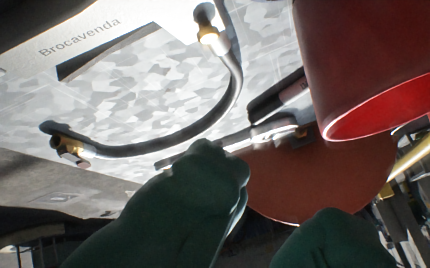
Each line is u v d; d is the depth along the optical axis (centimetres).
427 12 19.1
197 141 8.1
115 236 5.5
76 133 34.7
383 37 19.2
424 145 112.6
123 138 39.3
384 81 18.6
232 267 1112.7
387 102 27.4
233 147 51.2
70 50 19.5
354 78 19.7
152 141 42.7
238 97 38.2
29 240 422.2
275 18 26.8
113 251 5.3
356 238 7.4
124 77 28.1
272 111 40.2
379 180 63.4
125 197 429.4
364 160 64.9
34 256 447.6
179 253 5.7
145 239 5.9
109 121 34.4
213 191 7.0
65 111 30.3
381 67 18.8
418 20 18.9
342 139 26.2
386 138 64.8
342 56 20.5
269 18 26.5
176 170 7.1
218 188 7.0
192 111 38.0
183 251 5.8
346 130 26.6
